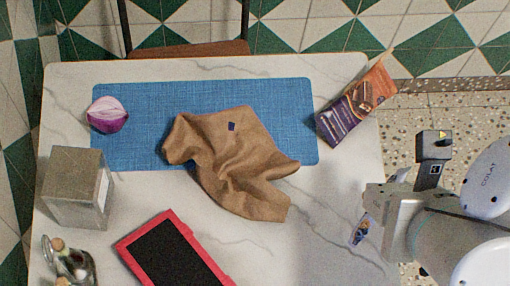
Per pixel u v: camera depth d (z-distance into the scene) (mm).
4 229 1092
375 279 925
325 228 956
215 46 1437
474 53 1704
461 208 613
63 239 963
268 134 998
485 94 1890
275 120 1026
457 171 1800
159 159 1007
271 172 919
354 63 1063
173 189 988
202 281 892
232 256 945
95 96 1054
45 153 1019
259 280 930
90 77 1069
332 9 1513
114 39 1611
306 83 1050
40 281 940
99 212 899
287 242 950
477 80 1838
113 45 1636
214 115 949
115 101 986
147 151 1013
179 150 991
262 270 935
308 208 969
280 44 1646
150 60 1078
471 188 571
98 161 863
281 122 1024
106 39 1610
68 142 1025
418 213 655
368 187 793
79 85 1064
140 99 1049
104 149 1017
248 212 954
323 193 977
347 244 946
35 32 1340
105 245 958
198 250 908
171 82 1059
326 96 1041
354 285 922
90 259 945
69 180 854
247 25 1417
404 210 655
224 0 1473
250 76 1060
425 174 700
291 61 1068
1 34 1104
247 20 1401
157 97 1049
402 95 1897
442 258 575
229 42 1440
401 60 1730
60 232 968
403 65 1754
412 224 657
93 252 954
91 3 1474
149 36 1602
